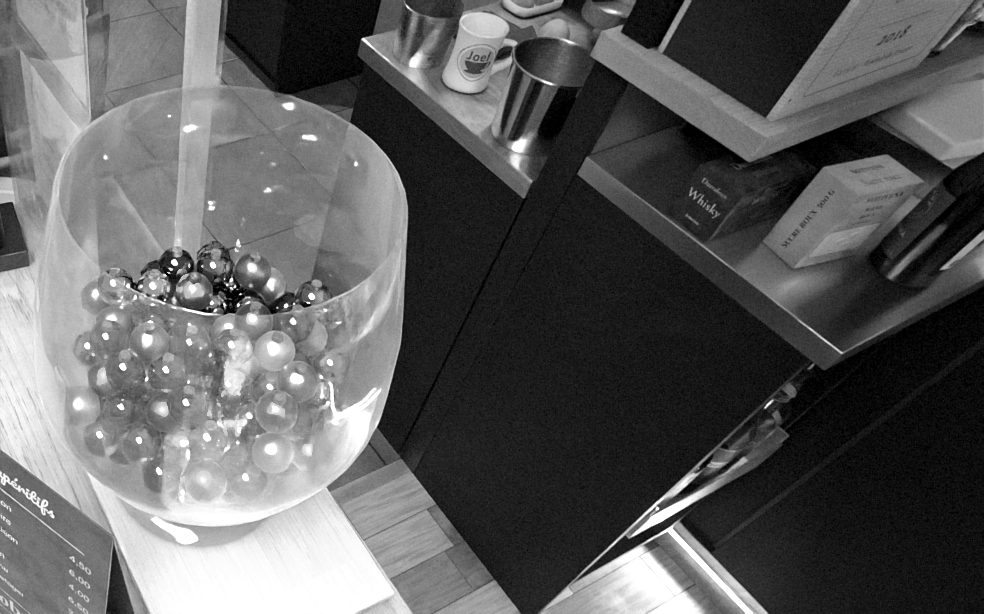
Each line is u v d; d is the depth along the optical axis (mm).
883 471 1381
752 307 1074
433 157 1552
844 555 1492
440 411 1807
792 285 1064
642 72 1086
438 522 1919
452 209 1551
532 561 1682
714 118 1018
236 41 3266
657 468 1306
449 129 1487
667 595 1814
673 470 1278
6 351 745
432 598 1799
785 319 1039
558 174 1294
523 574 1725
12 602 556
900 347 1312
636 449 1332
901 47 1003
